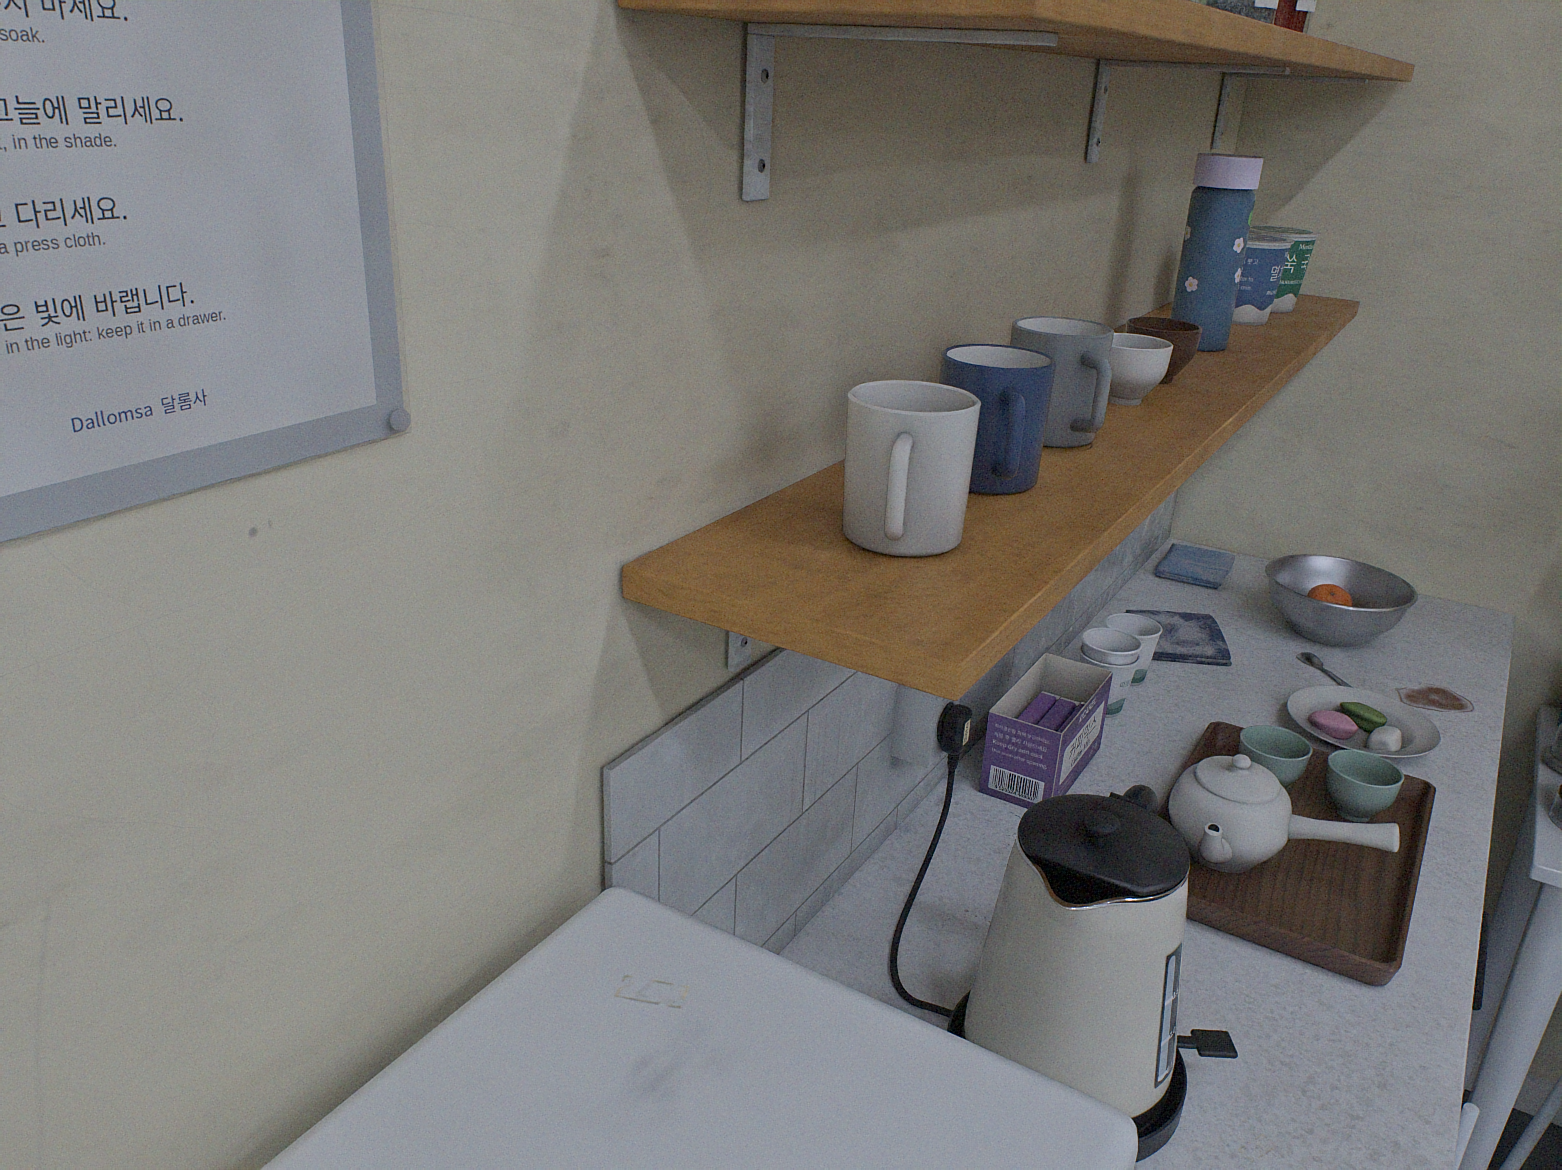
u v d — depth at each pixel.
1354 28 1.690
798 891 1.044
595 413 0.664
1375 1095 0.926
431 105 0.518
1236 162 1.288
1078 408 0.966
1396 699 1.538
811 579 0.705
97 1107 0.496
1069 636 1.633
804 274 0.820
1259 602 1.810
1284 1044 0.971
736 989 0.645
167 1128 0.530
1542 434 1.727
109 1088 0.499
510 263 0.581
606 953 0.666
